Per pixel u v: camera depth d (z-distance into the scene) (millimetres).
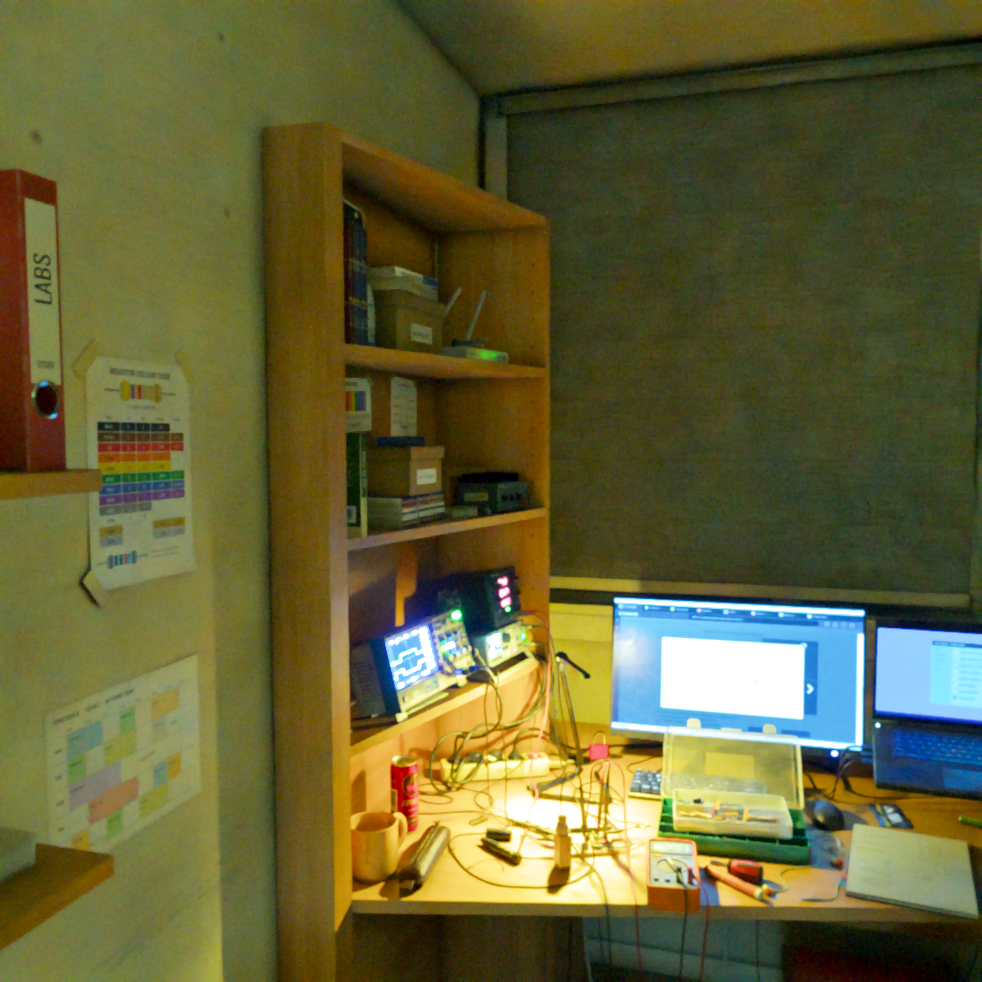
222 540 1415
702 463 2467
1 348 768
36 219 770
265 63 1509
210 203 1370
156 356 1256
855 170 2316
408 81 2093
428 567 2213
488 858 1743
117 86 1173
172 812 1307
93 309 1138
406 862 1652
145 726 1244
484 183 2631
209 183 1366
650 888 1551
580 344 2545
